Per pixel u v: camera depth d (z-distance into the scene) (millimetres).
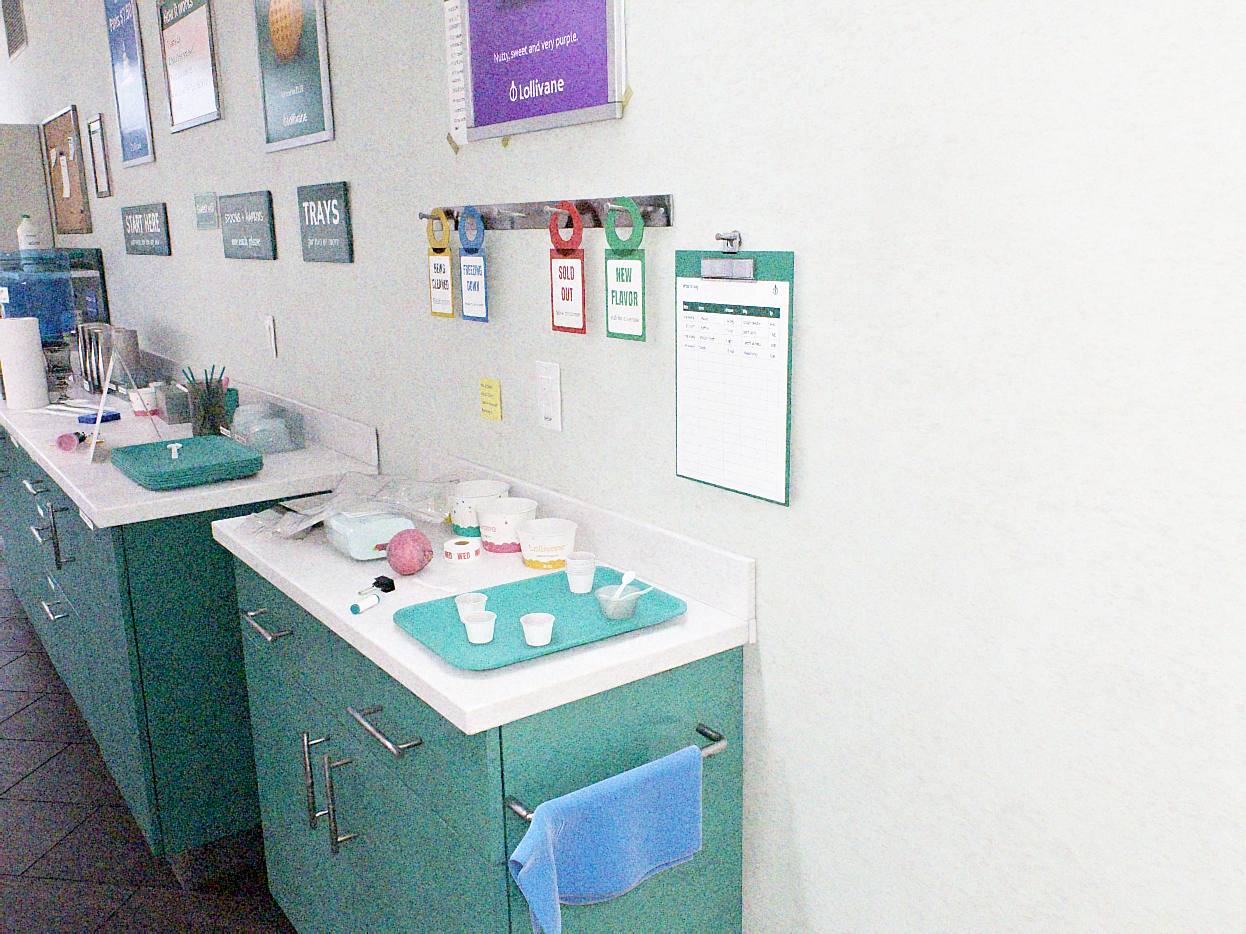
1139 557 998
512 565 1702
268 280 2898
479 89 1826
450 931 1415
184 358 3755
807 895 1457
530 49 1682
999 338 1085
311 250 2568
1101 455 1014
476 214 1856
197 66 3094
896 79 1139
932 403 1164
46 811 2700
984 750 1177
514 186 1799
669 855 1359
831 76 1211
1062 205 1008
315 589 1608
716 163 1387
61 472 2446
